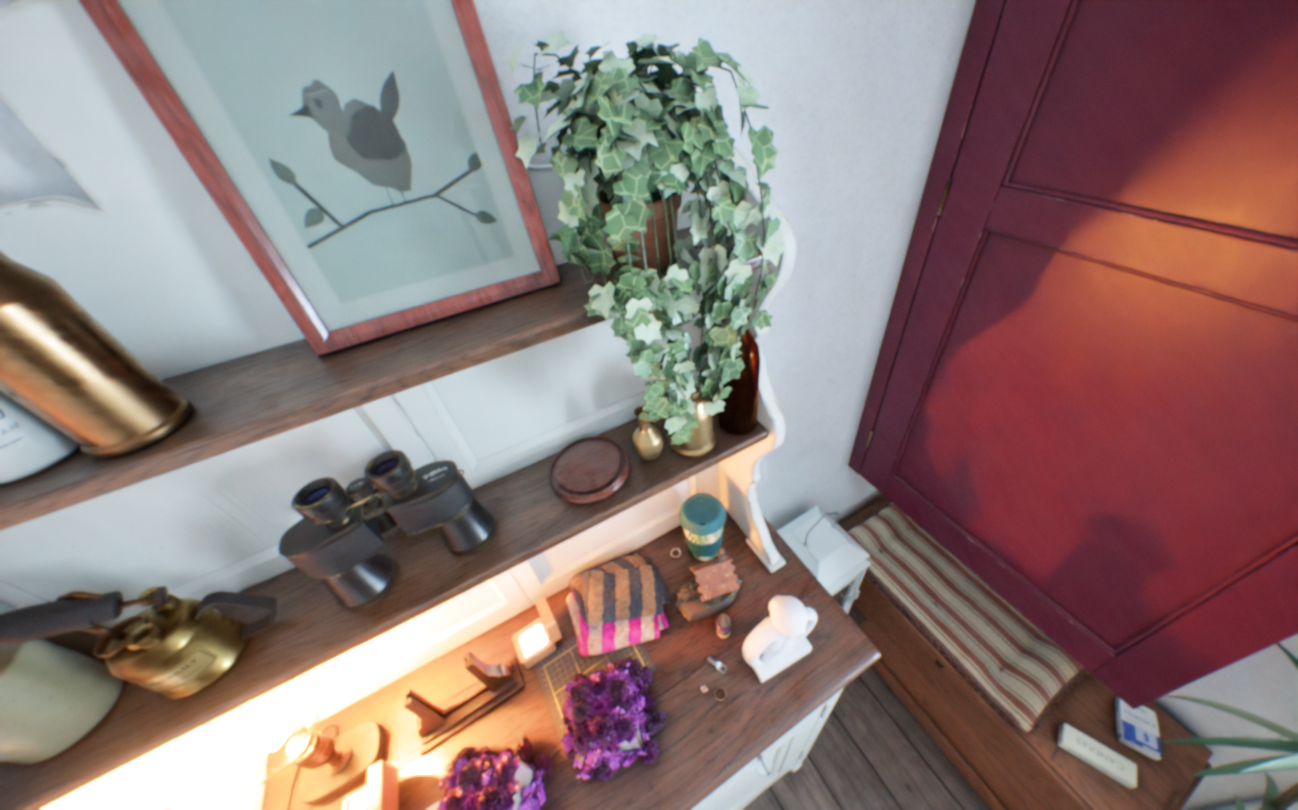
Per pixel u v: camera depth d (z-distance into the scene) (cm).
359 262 38.6
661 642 79.5
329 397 35.0
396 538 57.7
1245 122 49.1
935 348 93.1
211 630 45.1
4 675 37.9
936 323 90.7
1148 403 66.0
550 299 44.6
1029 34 61.3
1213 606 67.6
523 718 72.4
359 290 39.4
